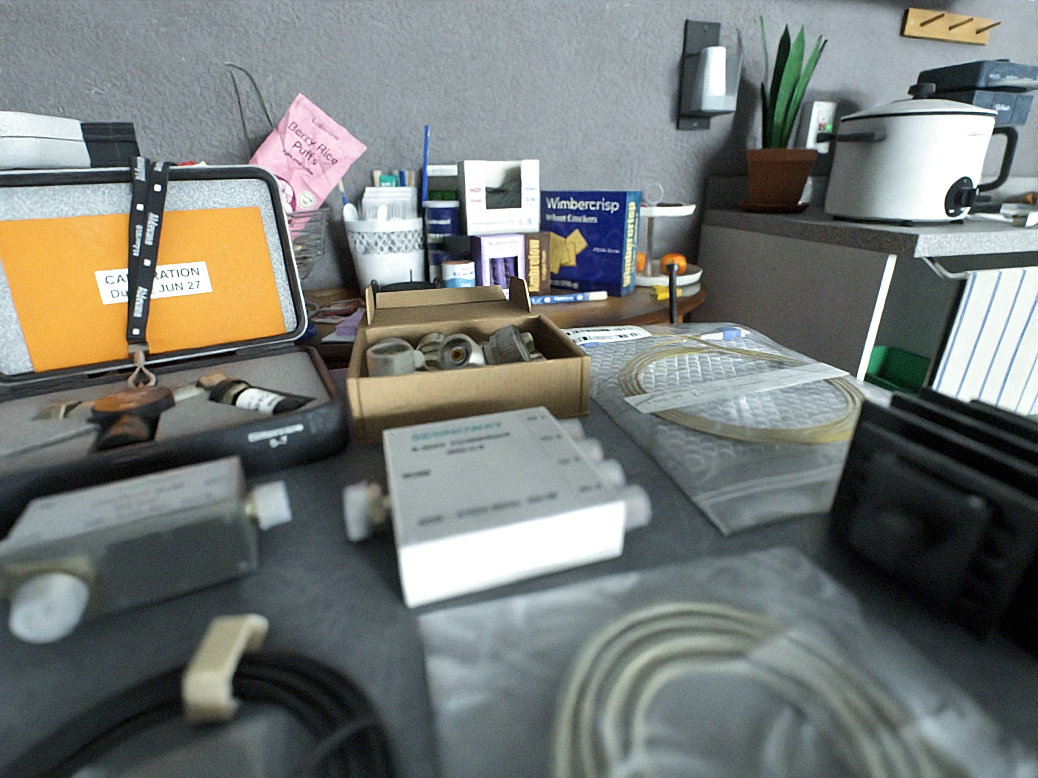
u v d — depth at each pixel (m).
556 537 0.200
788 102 1.127
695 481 0.266
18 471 0.220
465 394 0.312
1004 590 0.158
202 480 0.208
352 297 1.040
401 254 0.977
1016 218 0.895
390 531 0.233
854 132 0.922
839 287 0.948
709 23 1.131
